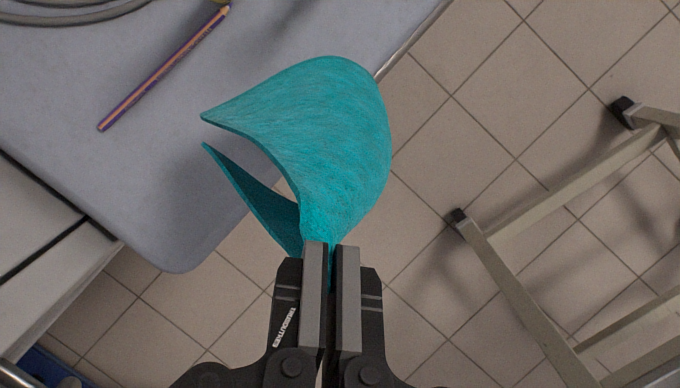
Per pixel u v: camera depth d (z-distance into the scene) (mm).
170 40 402
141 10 396
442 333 1449
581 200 1367
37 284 366
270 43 403
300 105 294
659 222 1384
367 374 145
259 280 1403
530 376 1484
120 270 1389
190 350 1447
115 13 392
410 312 1433
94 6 395
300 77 334
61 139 418
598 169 1138
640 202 1371
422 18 405
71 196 429
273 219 247
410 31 407
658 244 1399
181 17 398
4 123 414
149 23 399
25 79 407
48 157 421
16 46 401
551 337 810
